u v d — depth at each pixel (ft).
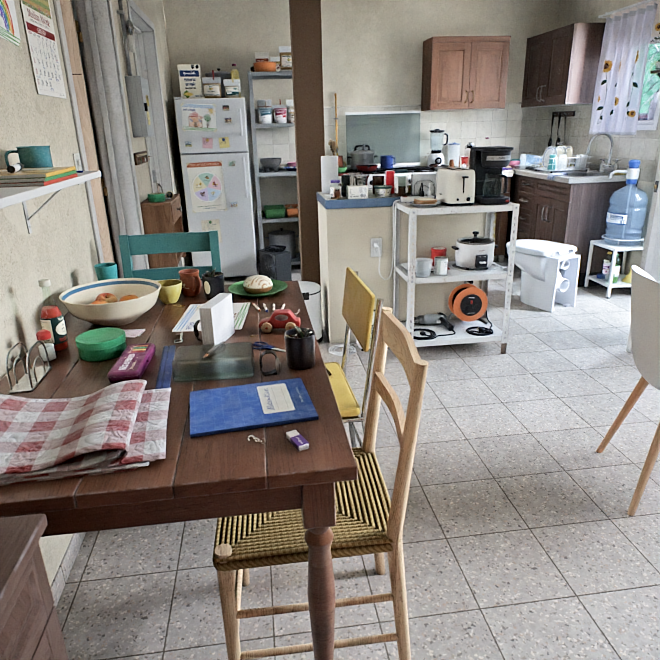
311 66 12.210
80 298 6.107
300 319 5.890
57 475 3.276
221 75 15.980
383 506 4.481
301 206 13.215
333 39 17.144
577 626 5.117
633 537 6.183
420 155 18.697
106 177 10.384
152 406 4.005
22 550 2.490
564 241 14.998
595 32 15.415
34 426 3.745
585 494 6.914
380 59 17.517
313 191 13.133
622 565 5.801
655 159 14.002
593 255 15.244
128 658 4.927
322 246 12.007
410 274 10.331
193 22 16.486
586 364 10.580
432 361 10.904
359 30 17.156
